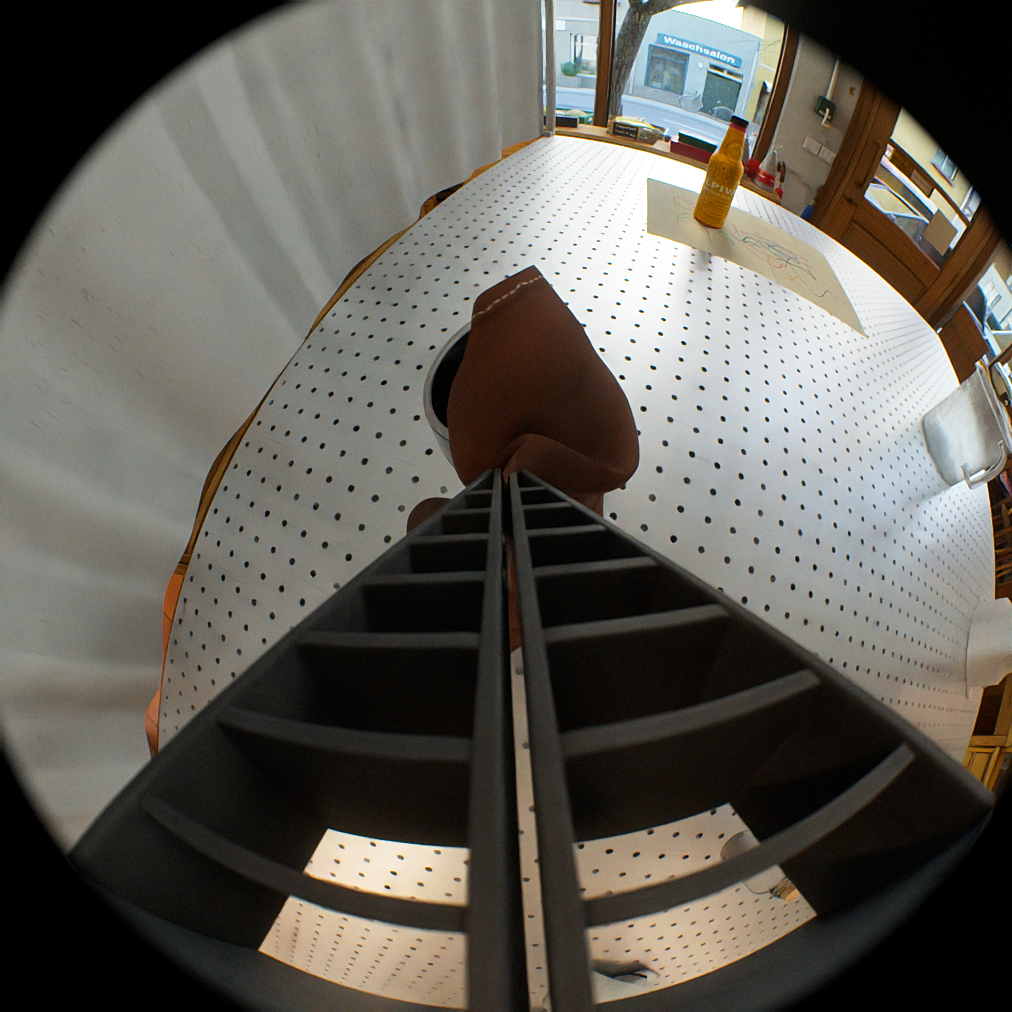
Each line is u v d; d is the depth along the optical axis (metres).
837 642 0.222
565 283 0.334
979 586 0.201
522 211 0.388
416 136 0.295
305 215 0.240
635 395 0.291
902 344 0.337
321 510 0.272
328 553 0.262
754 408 0.287
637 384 0.294
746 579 0.245
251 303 0.235
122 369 0.140
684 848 0.182
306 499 0.275
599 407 0.116
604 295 0.328
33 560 0.074
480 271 0.344
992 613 0.141
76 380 0.096
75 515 0.121
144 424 0.188
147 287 0.121
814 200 0.757
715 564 0.249
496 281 0.338
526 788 0.210
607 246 0.357
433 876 0.183
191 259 0.146
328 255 0.309
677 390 0.292
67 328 0.064
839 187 0.607
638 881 0.175
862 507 0.255
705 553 0.252
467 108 0.310
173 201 0.089
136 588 0.211
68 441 0.102
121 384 0.146
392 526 0.266
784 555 0.248
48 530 0.092
